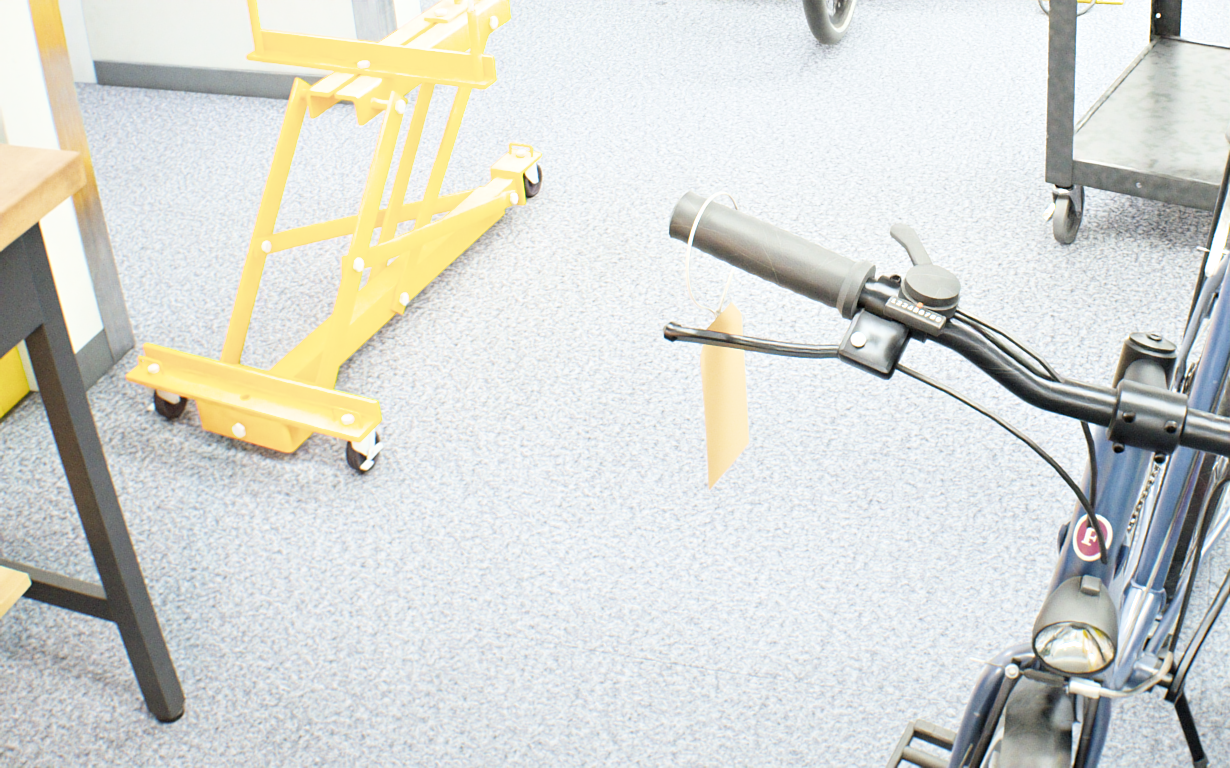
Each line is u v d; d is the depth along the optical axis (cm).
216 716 193.9
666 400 263.7
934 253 306.9
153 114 375.3
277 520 233.3
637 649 208.8
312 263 307.2
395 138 264.3
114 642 205.8
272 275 302.8
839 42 405.5
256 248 260.3
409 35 285.7
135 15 383.5
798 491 240.8
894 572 222.9
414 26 289.8
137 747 187.4
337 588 219.2
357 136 361.2
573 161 347.0
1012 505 236.1
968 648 208.0
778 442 252.5
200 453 248.7
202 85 385.6
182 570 221.3
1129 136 305.7
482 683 202.2
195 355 276.1
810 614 215.1
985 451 248.8
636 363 274.1
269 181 263.7
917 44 403.0
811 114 366.4
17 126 244.2
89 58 392.2
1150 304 287.3
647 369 272.4
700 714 197.5
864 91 377.4
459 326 285.6
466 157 349.9
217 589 217.8
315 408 243.7
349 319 255.7
